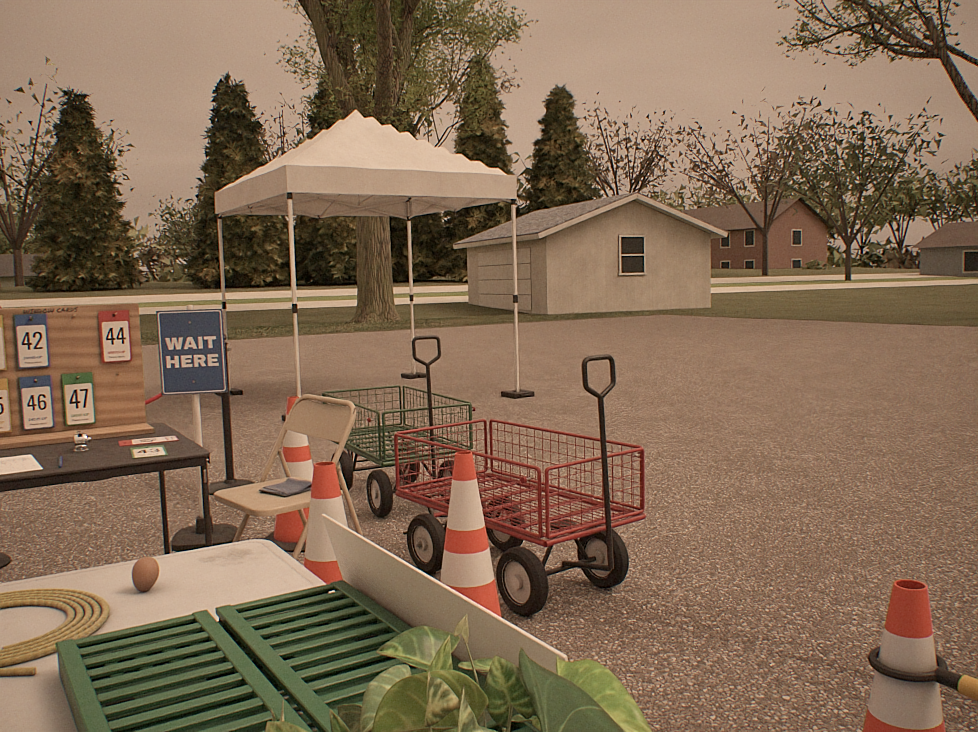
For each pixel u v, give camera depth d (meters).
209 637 1.106
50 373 3.054
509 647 0.892
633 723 0.489
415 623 1.118
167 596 1.375
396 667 0.546
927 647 1.416
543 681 0.524
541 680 0.525
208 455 2.726
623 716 0.492
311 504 2.113
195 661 1.031
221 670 1.010
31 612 1.316
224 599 1.357
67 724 0.971
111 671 1.012
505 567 3.198
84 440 2.793
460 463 2.638
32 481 2.460
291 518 4.029
